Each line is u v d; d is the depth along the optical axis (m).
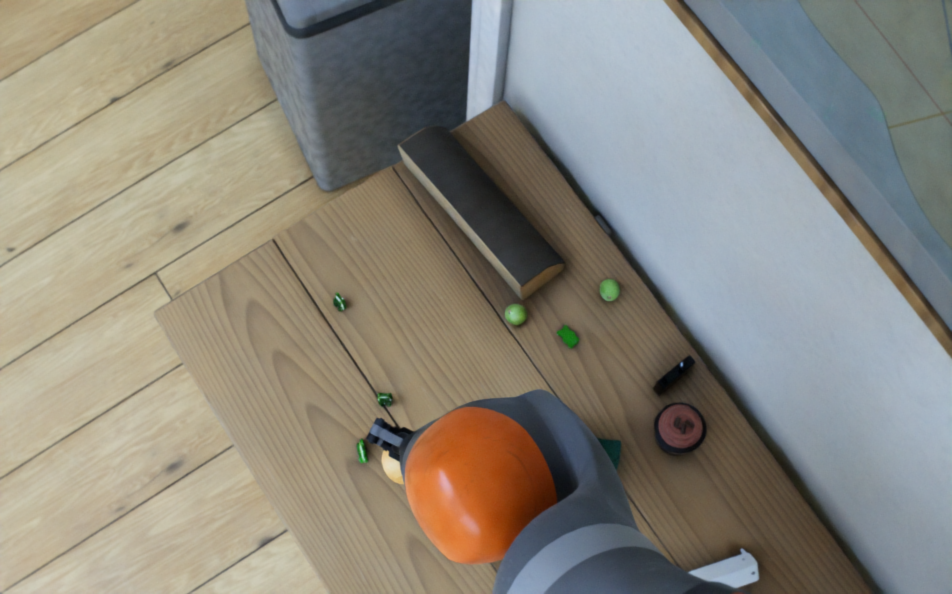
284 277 1.706
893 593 1.579
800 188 1.242
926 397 1.240
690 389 1.671
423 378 1.666
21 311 2.494
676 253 1.614
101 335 2.483
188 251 2.548
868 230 1.132
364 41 2.129
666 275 1.685
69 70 2.678
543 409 1.102
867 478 1.467
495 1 1.614
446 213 1.744
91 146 2.620
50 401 2.435
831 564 1.598
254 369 1.662
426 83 2.361
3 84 2.664
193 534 2.359
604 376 1.674
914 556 1.463
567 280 1.717
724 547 1.603
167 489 2.386
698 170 1.424
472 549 1.042
